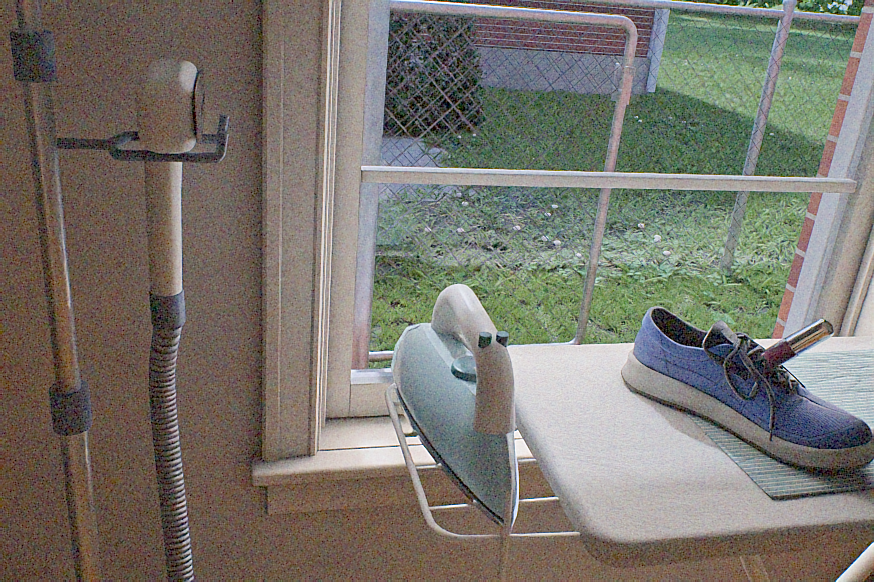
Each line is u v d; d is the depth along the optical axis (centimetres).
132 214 88.4
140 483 102.0
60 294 75.4
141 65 82.6
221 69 84.5
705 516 69.3
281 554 111.5
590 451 77.1
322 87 86.2
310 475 102.0
